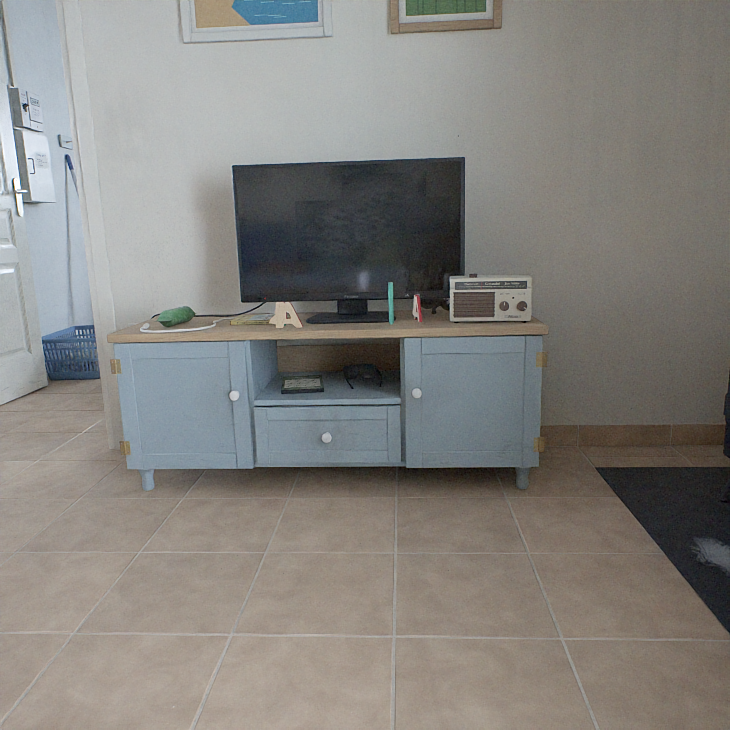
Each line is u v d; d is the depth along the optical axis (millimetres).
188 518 1803
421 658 1187
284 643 1242
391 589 1417
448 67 2057
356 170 1927
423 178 1920
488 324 1838
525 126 2082
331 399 1891
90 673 1172
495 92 2065
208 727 1035
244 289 2024
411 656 1193
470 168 2120
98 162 2186
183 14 2048
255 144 2143
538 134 2085
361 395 1925
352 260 1985
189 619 1328
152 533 1719
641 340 2209
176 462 1941
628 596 1365
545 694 1086
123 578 1496
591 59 2028
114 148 2173
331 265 1992
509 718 1036
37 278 3703
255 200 1963
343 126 2114
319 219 1964
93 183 2190
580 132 2076
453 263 1969
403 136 2110
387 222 1954
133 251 2245
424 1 2011
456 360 1829
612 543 1593
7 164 3148
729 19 1981
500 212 2144
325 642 1241
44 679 1160
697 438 2263
